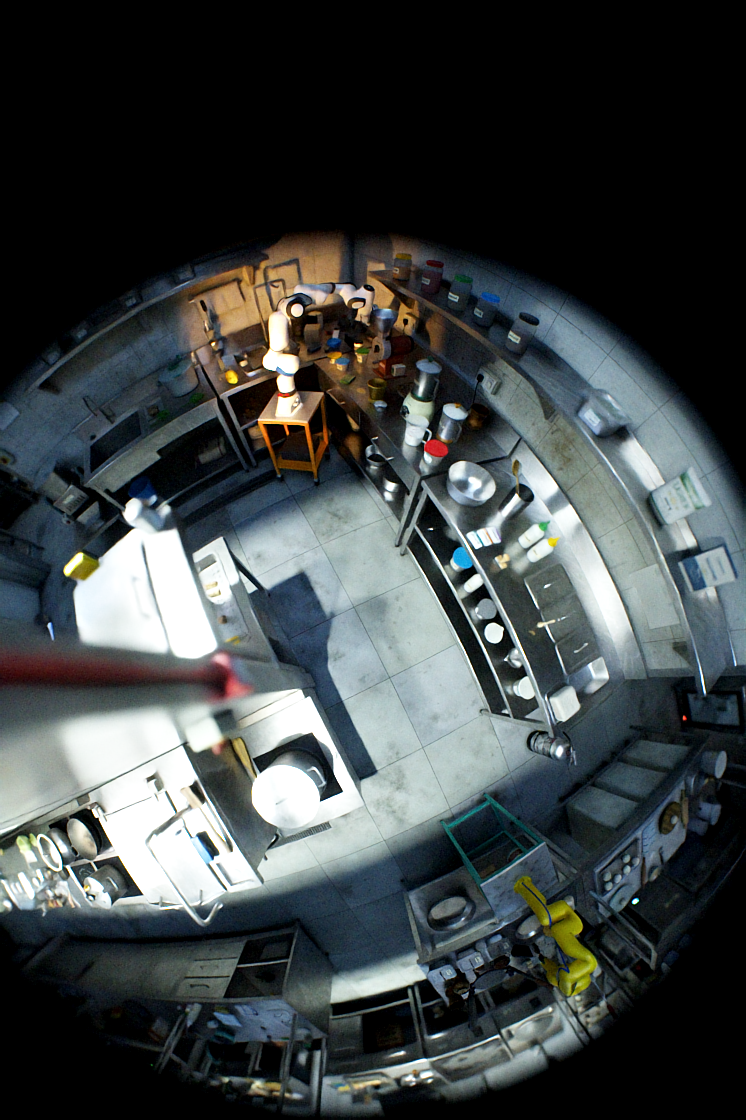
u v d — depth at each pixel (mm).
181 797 1052
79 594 588
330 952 1864
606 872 964
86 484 1205
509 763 1884
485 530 1097
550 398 549
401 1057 1051
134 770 1068
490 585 1091
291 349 1113
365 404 1144
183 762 1057
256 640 1113
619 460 522
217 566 1206
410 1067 964
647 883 1361
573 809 1623
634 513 536
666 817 933
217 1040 965
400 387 1116
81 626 584
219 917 1908
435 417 1129
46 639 167
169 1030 1039
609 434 511
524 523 1094
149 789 1033
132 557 584
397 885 1876
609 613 1018
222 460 1841
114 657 257
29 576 1896
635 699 1848
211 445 1730
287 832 1478
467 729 1906
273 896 1903
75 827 1081
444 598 1743
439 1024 1480
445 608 1741
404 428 1131
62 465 1142
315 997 1260
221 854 1038
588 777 1828
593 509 851
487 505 1103
